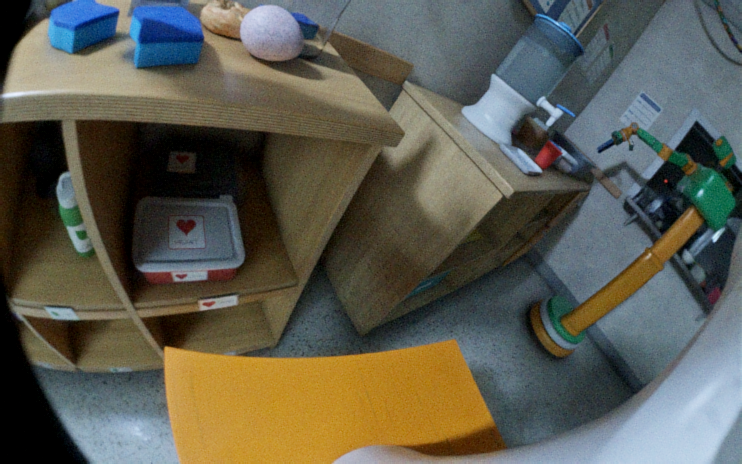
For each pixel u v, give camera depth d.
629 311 1.595
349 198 0.369
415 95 0.708
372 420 0.195
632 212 1.639
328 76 0.314
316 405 0.179
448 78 0.843
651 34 1.456
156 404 0.269
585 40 1.134
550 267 2.013
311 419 0.165
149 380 0.302
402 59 0.671
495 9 0.716
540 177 0.818
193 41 0.147
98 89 0.074
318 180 0.398
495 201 0.579
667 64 1.412
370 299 0.836
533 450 0.077
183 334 0.428
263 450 0.117
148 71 0.119
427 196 0.692
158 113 0.123
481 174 0.600
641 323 1.521
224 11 0.211
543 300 1.550
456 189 0.639
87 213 0.106
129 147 0.264
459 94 0.935
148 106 0.114
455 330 1.158
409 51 0.679
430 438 0.205
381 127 0.291
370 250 0.829
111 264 0.151
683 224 0.985
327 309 0.888
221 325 0.526
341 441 0.162
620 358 1.573
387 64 0.653
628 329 1.579
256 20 0.201
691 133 3.477
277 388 0.171
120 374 0.232
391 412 0.212
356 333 0.882
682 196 1.061
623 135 1.167
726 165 0.933
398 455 0.145
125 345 0.270
